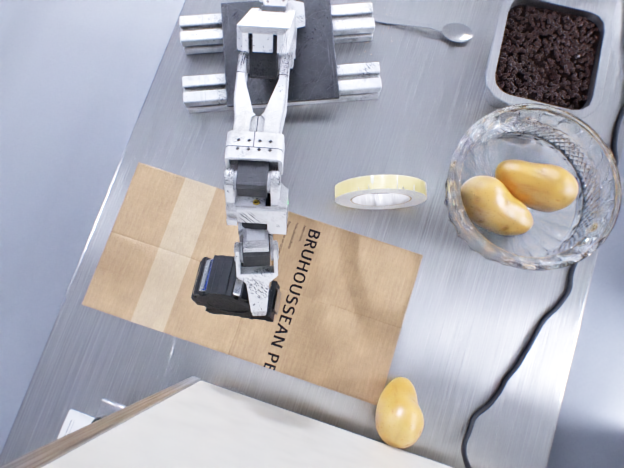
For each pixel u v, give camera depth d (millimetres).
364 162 794
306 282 759
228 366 743
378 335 747
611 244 1647
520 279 766
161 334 750
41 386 737
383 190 672
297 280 760
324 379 737
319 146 797
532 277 766
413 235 776
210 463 357
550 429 732
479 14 835
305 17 781
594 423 1559
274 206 519
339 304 754
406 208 782
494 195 641
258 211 520
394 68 819
